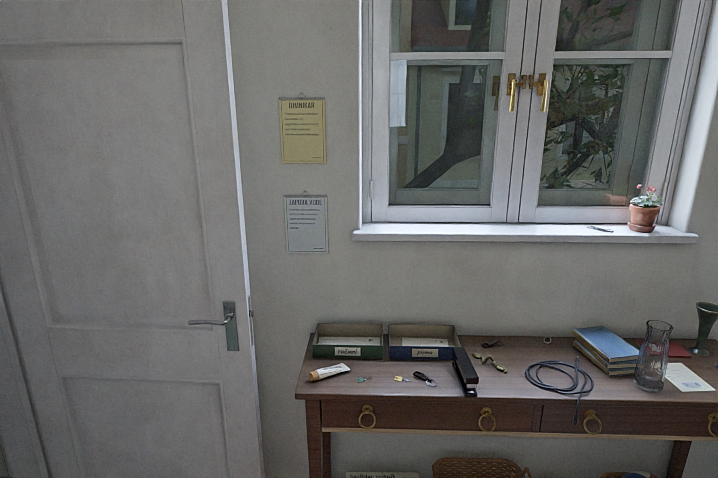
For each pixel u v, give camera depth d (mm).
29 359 1621
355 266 1660
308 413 1447
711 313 1522
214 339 1541
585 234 1565
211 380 1591
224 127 1326
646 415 1404
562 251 1613
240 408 1617
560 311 1681
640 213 1563
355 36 1431
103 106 1339
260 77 1479
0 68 1333
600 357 1500
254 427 1637
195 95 1305
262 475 1718
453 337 1687
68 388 1660
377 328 1701
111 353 1588
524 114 1580
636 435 1429
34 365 1627
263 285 1697
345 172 1560
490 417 1428
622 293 1650
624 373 1476
